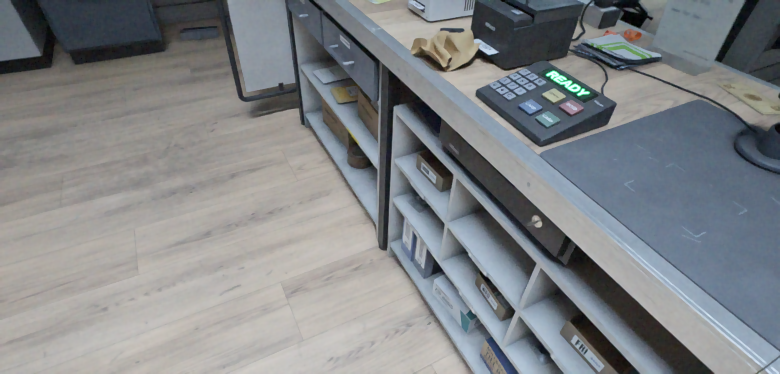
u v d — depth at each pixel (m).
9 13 2.251
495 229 1.049
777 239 0.567
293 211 1.715
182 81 2.473
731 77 0.938
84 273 1.453
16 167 1.851
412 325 1.355
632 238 0.562
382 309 1.395
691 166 0.682
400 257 1.452
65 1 2.305
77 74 2.488
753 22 1.760
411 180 1.176
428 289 1.358
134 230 1.607
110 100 2.289
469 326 1.222
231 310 1.369
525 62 0.925
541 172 0.660
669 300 0.509
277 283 1.454
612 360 0.799
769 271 0.525
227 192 1.783
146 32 2.572
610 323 0.672
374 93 1.203
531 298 0.859
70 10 2.338
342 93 1.712
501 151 0.722
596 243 0.588
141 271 1.468
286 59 2.007
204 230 1.621
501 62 0.911
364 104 1.519
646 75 0.928
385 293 1.442
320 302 1.405
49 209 1.671
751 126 0.781
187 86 2.432
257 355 1.261
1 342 1.263
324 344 1.295
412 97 1.254
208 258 1.522
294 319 1.355
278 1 1.826
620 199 0.615
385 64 1.032
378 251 1.577
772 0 1.688
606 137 0.735
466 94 0.833
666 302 0.513
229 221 1.661
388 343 1.306
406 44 1.001
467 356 1.194
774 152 0.677
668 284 0.507
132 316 1.339
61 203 1.698
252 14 1.809
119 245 1.550
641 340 0.652
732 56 1.858
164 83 2.448
